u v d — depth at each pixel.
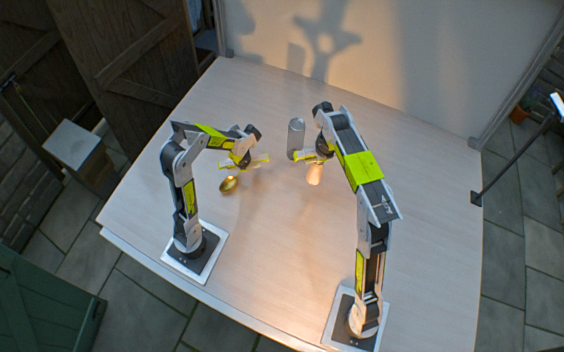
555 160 2.408
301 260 0.919
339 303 0.839
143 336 1.506
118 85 1.360
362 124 1.247
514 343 1.482
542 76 2.324
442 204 1.045
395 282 0.883
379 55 1.143
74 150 1.621
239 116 1.242
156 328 1.541
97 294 1.610
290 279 0.885
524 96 2.601
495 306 1.637
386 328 0.804
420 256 0.932
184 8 1.619
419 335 0.788
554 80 2.275
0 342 0.755
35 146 1.696
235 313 0.823
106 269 1.704
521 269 1.775
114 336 1.482
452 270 0.902
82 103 2.088
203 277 0.866
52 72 1.696
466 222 1.004
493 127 1.071
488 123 1.108
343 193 1.058
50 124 1.824
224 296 0.846
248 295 0.852
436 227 0.992
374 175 0.582
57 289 1.128
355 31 1.109
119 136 1.532
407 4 0.927
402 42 1.051
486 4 0.777
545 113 2.580
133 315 1.567
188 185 0.671
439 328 0.797
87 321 1.354
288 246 0.944
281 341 0.785
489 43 0.869
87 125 2.228
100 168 1.798
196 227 0.804
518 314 1.590
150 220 0.967
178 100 1.899
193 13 2.687
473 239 0.965
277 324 0.809
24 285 0.912
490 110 1.062
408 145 1.196
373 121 1.261
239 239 0.949
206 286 0.859
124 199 1.004
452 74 1.042
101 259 1.737
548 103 2.474
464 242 0.959
